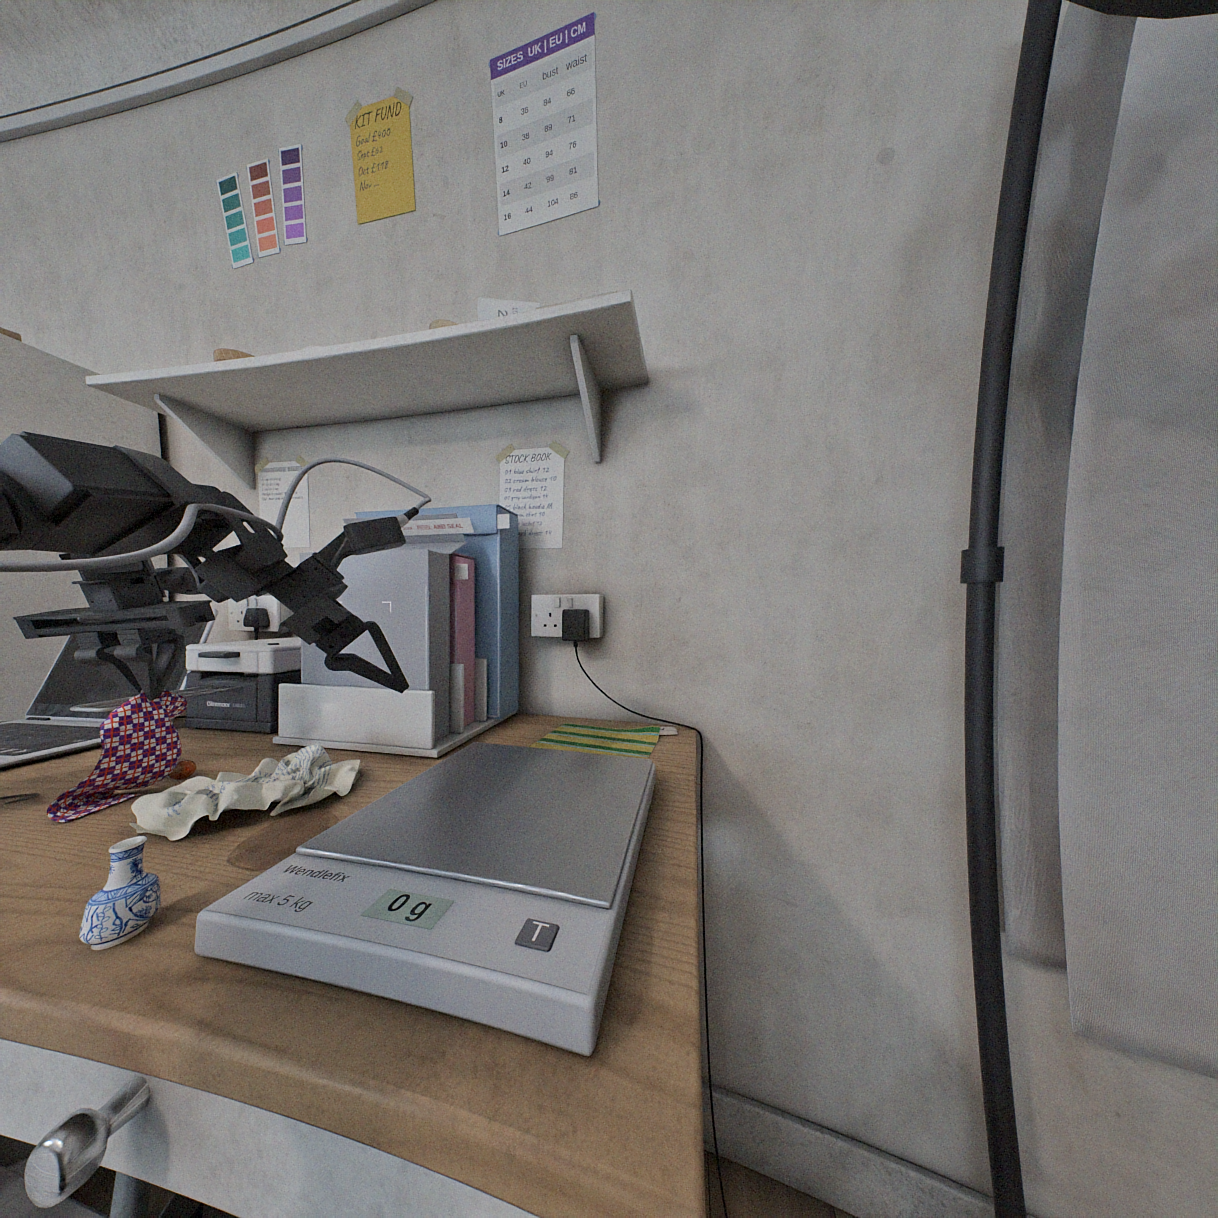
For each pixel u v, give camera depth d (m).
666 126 0.746
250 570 0.326
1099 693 0.480
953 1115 0.666
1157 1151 0.612
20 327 1.192
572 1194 0.167
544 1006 0.202
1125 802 0.478
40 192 1.150
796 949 0.714
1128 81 0.475
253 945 0.250
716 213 0.726
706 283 0.731
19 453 0.233
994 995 0.544
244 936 0.252
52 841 0.406
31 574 0.887
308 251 0.954
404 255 0.891
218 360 0.806
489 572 0.727
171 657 0.507
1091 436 0.479
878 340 0.665
